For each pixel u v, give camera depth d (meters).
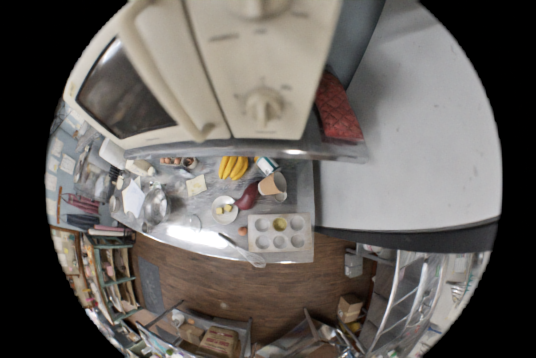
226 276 1.268
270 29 0.060
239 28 0.057
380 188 0.289
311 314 1.102
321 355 0.753
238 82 0.114
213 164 0.721
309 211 0.651
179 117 0.106
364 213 0.353
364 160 0.239
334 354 0.726
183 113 0.106
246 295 1.198
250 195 0.595
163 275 1.175
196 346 0.533
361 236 0.349
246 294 1.203
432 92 0.087
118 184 0.655
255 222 0.601
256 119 0.151
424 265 0.490
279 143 0.238
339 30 0.212
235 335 0.730
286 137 0.215
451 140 0.075
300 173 0.711
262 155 0.251
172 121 0.171
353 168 0.436
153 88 0.063
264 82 0.116
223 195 0.668
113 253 1.011
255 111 0.138
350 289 1.197
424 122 0.131
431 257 0.454
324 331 0.847
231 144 0.236
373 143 0.317
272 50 0.080
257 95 0.124
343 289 1.205
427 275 0.413
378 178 0.300
